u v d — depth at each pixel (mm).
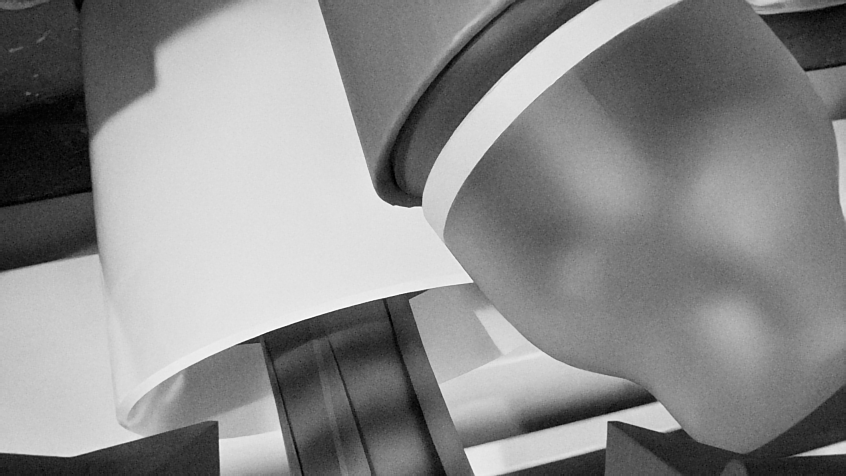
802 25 667
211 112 427
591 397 635
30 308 574
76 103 543
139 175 435
